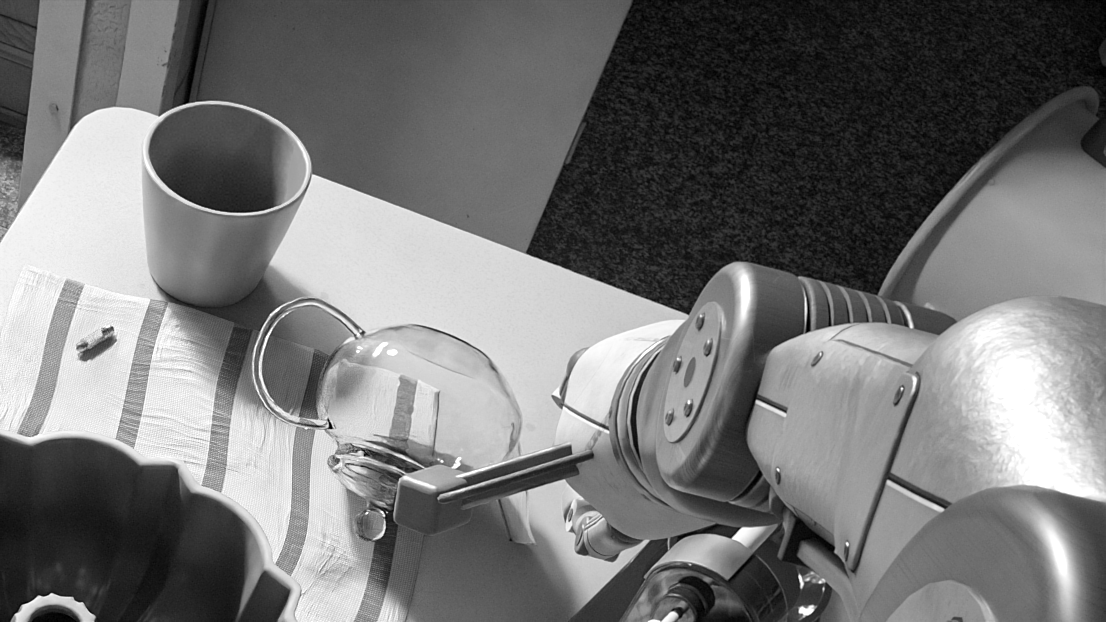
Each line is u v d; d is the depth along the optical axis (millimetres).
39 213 1212
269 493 1104
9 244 1191
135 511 994
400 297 1223
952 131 2694
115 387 1133
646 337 604
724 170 2552
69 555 1026
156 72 2004
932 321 467
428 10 1965
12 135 2352
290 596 935
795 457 417
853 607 381
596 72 1952
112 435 1110
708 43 2721
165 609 1016
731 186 2534
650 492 576
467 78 2013
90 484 996
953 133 2691
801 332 456
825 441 399
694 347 487
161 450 1110
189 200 1208
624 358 599
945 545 280
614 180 2500
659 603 923
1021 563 254
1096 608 240
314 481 1116
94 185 1237
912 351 381
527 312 1235
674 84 2648
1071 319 320
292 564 1076
